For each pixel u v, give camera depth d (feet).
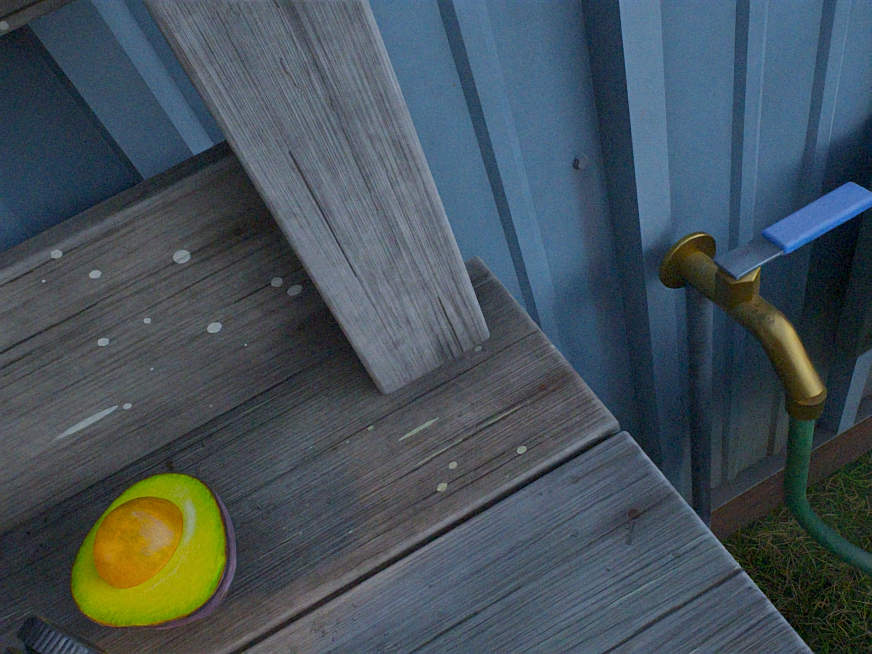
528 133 1.582
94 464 1.223
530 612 0.873
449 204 1.614
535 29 1.427
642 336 2.171
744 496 3.406
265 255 1.104
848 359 2.909
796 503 1.951
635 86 1.510
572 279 1.958
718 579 0.833
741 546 3.573
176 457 1.244
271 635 0.960
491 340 1.208
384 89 0.846
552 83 1.525
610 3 1.381
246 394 1.269
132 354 1.115
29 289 0.978
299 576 1.007
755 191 2.052
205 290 1.098
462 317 1.153
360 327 1.072
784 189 2.108
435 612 0.909
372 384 1.222
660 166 1.695
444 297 1.107
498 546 0.945
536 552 0.924
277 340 1.221
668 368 2.295
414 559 0.969
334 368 1.278
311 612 0.964
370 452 1.121
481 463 1.044
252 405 1.276
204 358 1.179
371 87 0.838
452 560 0.951
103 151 1.223
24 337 1.020
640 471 0.958
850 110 2.006
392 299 1.063
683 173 1.878
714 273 1.735
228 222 1.042
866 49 1.876
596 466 0.983
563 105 1.574
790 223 1.625
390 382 1.178
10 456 1.138
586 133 1.652
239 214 1.041
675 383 2.375
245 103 0.787
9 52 1.075
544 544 0.928
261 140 0.821
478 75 1.419
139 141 1.150
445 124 1.477
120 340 1.090
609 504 0.939
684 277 1.824
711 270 1.744
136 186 1.010
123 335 1.087
